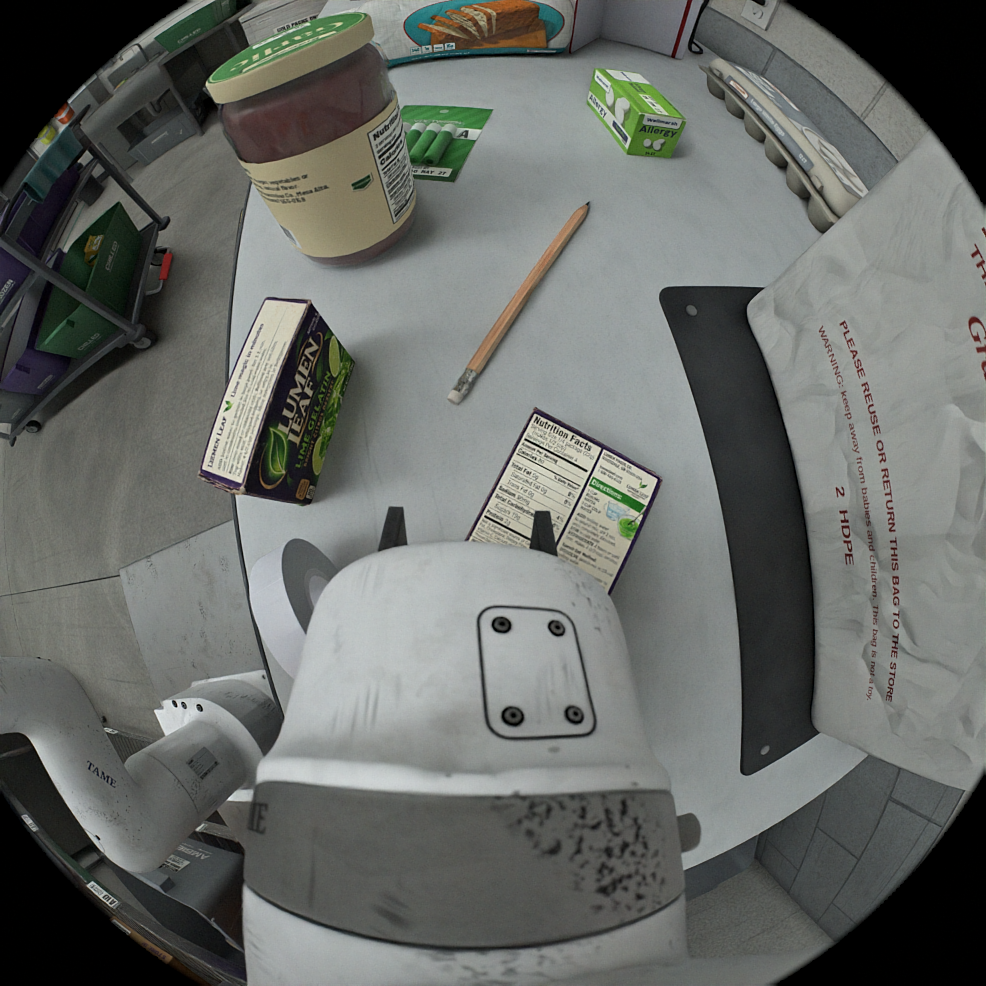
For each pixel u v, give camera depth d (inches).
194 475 44.47
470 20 7.90
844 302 5.20
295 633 5.51
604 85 8.25
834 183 7.13
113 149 42.87
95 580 42.83
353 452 8.66
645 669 8.15
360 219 7.23
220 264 47.90
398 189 7.22
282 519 8.51
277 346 5.95
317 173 5.49
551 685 2.42
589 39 10.62
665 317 8.95
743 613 8.10
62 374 37.55
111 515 43.92
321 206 6.41
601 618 3.14
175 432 45.10
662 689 8.09
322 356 7.12
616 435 8.68
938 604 3.60
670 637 8.22
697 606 8.29
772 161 9.87
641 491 7.42
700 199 9.50
